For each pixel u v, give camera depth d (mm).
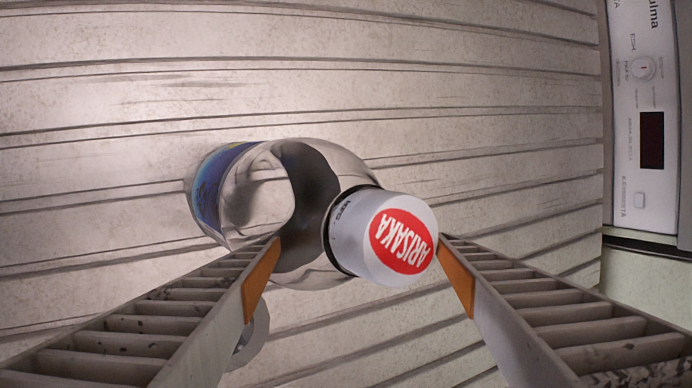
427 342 452
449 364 473
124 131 304
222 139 330
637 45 614
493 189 499
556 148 539
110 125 293
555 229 550
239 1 327
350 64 393
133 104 295
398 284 145
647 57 600
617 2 629
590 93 572
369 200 145
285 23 346
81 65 283
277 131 351
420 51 416
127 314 93
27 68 261
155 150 306
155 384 60
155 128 315
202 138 322
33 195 265
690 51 528
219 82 325
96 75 280
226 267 133
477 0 449
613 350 66
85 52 275
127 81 291
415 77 415
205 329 82
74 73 282
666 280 618
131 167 298
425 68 436
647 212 638
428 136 429
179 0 305
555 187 542
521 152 503
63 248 278
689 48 529
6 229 257
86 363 67
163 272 315
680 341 66
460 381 485
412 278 148
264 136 346
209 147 325
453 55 437
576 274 588
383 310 419
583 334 75
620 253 689
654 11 578
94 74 280
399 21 415
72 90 273
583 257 594
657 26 579
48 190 270
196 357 76
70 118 274
